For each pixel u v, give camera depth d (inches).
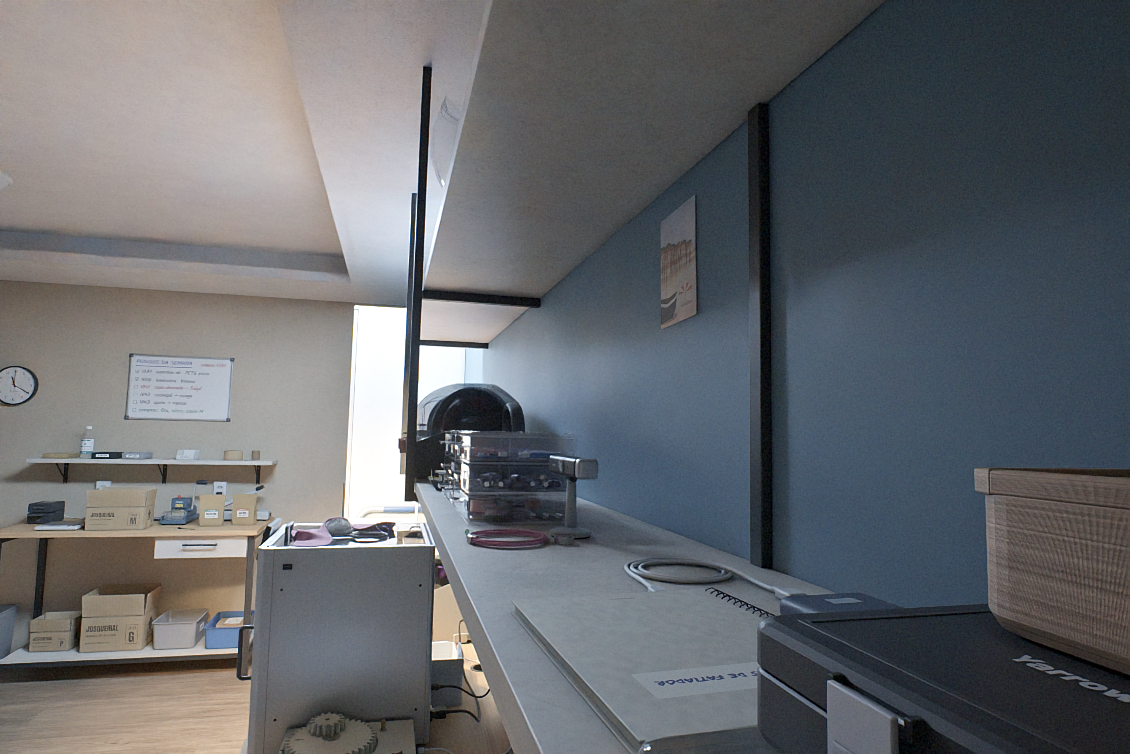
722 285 28.61
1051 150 14.23
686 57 22.54
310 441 179.29
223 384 174.75
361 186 95.56
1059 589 6.51
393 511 123.59
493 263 51.23
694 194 31.73
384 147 82.03
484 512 35.36
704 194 30.68
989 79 15.84
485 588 20.00
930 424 17.19
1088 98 13.48
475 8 54.42
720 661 12.95
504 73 23.82
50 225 143.69
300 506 177.28
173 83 82.41
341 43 59.78
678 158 30.89
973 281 16.08
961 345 16.35
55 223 142.16
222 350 175.69
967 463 16.02
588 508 41.48
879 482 18.91
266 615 55.92
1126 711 5.23
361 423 124.26
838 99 21.42
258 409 176.70
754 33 21.08
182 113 90.44
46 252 144.86
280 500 176.17
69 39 73.05
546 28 21.08
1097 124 13.28
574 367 51.46
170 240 154.00
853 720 5.78
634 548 27.48
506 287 59.78
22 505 161.34
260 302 179.06
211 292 175.14
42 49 75.09
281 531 65.68
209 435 173.18
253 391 176.76
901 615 7.96
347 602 57.65
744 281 26.81
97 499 146.24
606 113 26.67
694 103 25.68
